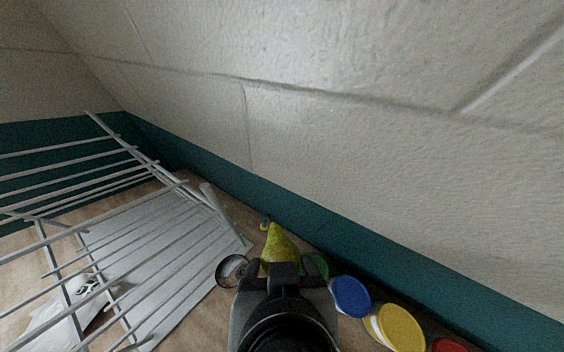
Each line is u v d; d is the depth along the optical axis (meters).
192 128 0.357
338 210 0.251
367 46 0.101
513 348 0.240
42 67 0.432
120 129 0.641
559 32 0.065
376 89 0.114
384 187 0.169
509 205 0.117
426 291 0.270
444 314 0.290
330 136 0.163
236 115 0.230
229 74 0.183
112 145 0.651
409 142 0.125
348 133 0.150
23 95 0.434
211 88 0.220
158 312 0.296
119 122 0.626
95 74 0.501
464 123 0.100
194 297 0.319
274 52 0.137
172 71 0.245
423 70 0.094
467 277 0.192
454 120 0.102
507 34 0.072
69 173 0.600
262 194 0.395
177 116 0.358
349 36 0.102
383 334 0.256
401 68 0.099
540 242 0.122
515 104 0.084
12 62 0.397
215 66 0.187
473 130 0.100
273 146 0.231
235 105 0.216
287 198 0.328
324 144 0.175
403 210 0.176
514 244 0.134
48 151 0.527
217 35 0.157
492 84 0.084
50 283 0.322
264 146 0.244
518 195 0.110
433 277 0.231
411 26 0.086
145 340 0.252
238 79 0.181
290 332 0.077
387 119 0.123
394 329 0.262
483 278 0.179
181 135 0.435
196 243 0.372
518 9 0.067
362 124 0.137
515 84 0.080
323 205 0.266
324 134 0.166
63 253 0.371
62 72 0.460
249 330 0.078
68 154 0.568
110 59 0.350
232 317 0.098
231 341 0.094
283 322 0.082
